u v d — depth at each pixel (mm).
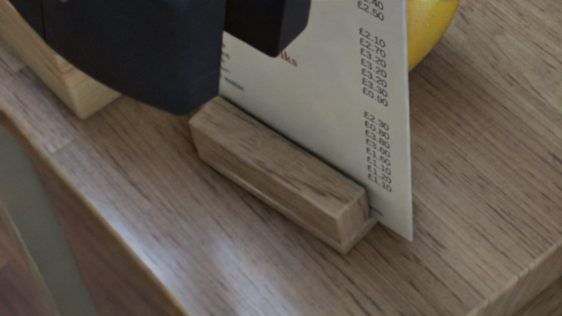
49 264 1437
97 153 757
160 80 419
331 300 690
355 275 699
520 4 809
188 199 734
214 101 734
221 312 690
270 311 688
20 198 1355
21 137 779
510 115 758
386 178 681
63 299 1483
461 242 708
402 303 687
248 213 727
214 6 395
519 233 709
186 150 755
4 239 1638
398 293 691
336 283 696
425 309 684
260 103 719
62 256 1444
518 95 766
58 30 433
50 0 424
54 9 426
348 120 674
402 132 649
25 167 1336
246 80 715
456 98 767
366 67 638
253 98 721
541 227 711
